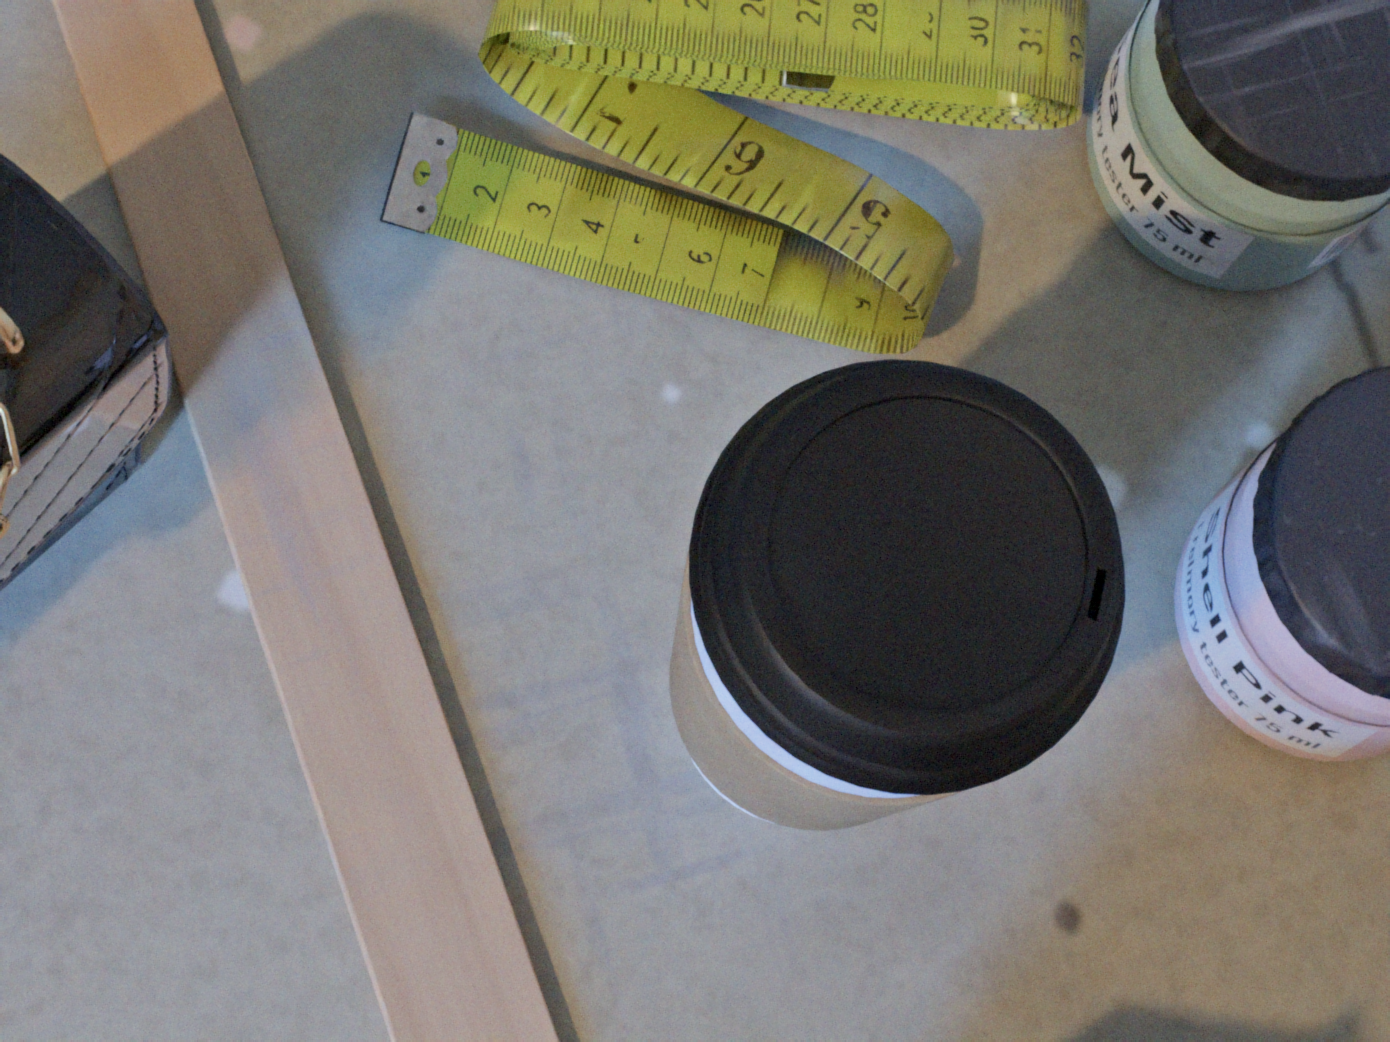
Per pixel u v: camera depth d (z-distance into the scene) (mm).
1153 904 637
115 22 647
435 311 647
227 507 627
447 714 627
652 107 657
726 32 638
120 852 612
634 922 623
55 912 608
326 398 634
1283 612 596
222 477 628
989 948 631
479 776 625
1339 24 620
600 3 635
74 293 541
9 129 644
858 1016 624
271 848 617
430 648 630
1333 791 648
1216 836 642
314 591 625
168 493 630
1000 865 635
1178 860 640
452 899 614
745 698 537
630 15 636
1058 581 537
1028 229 668
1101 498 540
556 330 649
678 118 657
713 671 551
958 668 532
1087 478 540
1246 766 647
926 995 627
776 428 538
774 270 655
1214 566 624
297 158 650
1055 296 665
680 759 631
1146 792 643
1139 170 646
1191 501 659
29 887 609
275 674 620
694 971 622
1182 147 630
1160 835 641
